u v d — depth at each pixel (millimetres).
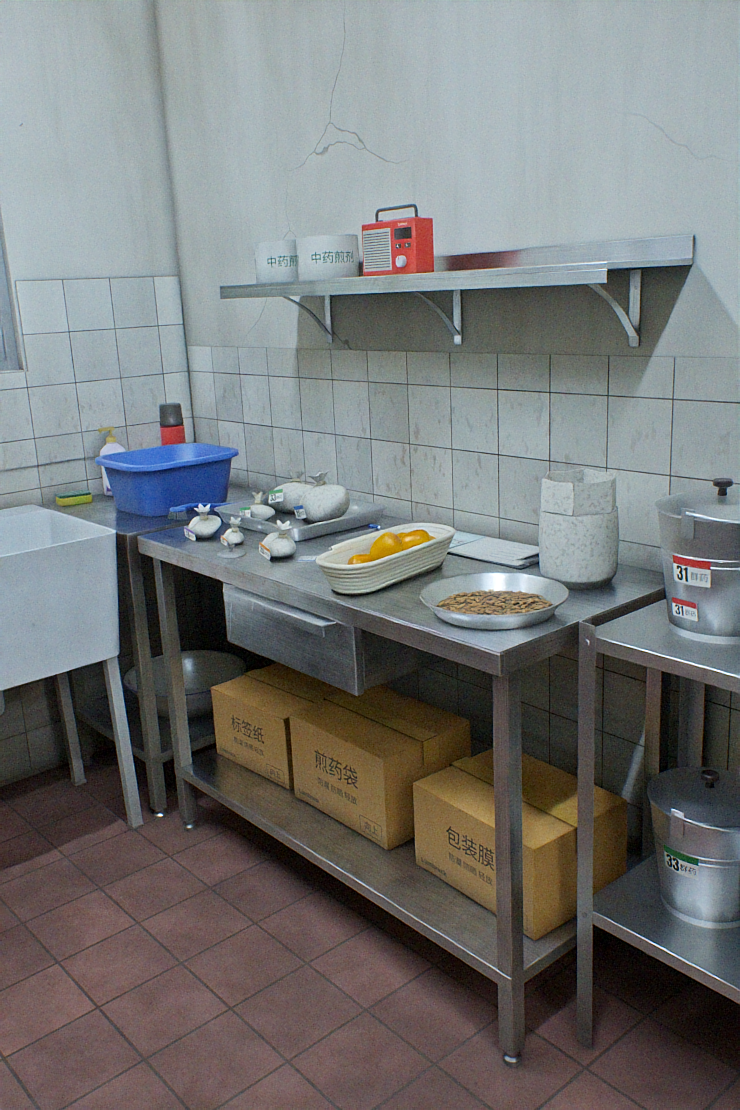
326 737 2353
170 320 3182
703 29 1741
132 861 2637
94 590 2556
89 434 3068
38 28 2783
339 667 2000
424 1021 2019
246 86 2730
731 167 1751
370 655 1984
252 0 2637
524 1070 1885
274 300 2833
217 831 2760
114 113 2960
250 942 2287
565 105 1979
